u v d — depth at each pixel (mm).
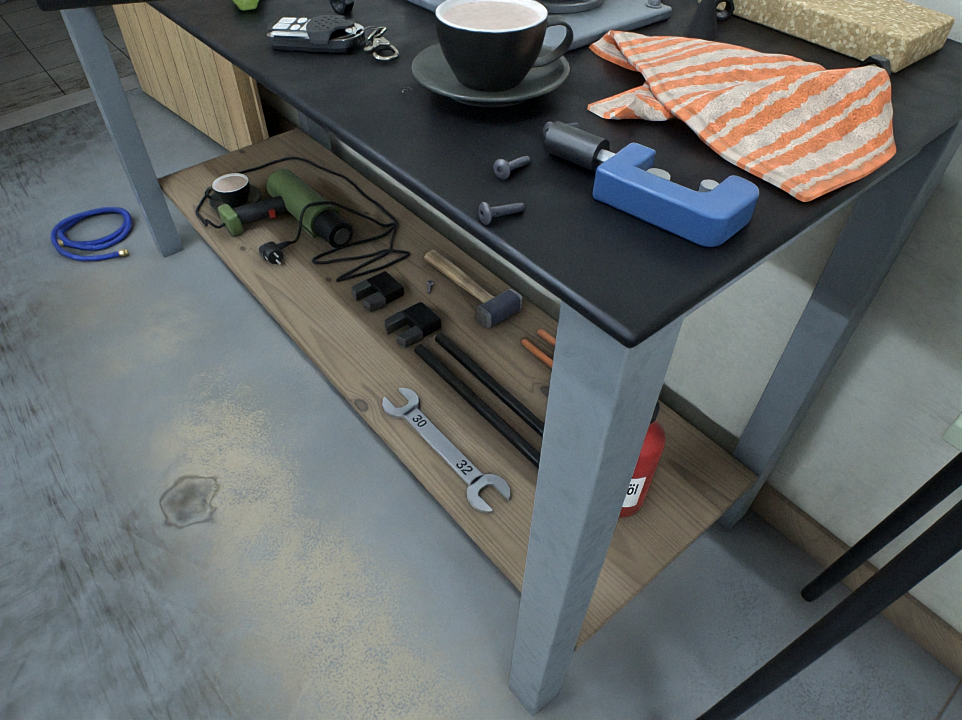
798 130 465
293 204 1513
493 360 1264
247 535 1225
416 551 1206
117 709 1010
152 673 1050
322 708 1018
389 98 532
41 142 2270
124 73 2668
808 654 655
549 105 524
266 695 1030
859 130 468
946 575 987
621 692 1036
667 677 1052
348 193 1662
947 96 552
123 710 1009
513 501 1051
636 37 569
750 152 459
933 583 1014
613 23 621
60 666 1053
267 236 1536
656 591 1153
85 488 1292
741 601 1139
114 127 1517
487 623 1115
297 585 1158
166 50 2139
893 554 1053
